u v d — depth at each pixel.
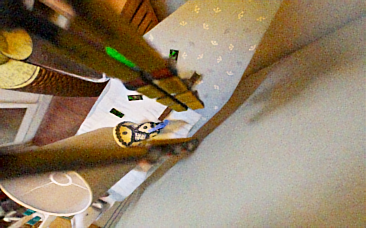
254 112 0.334
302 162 0.138
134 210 0.538
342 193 0.097
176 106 0.131
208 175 0.275
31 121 1.269
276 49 0.498
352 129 0.125
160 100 0.111
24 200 0.233
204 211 0.201
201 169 0.326
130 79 0.078
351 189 0.095
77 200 0.268
